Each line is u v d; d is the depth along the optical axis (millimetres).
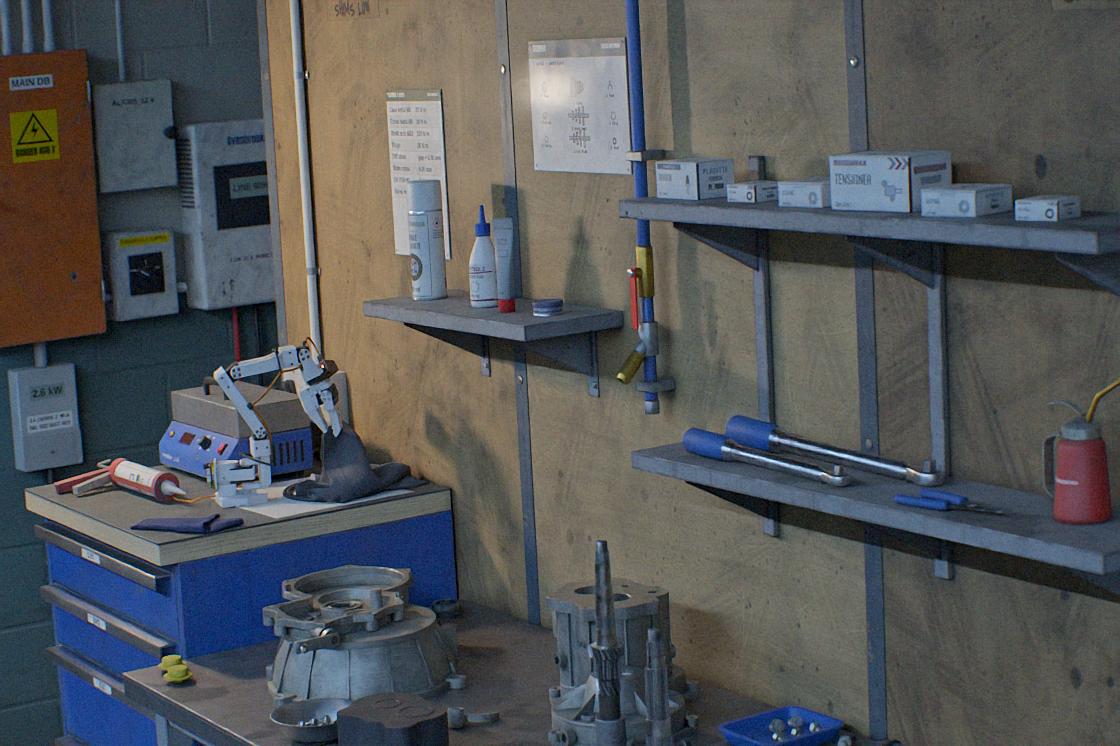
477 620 4302
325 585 4188
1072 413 3039
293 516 4285
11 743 6181
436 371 4461
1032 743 3177
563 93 3965
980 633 3243
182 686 3978
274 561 4260
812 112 3417
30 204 5949
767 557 3644
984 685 3248
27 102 5919
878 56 3278
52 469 6124
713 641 3795
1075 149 2975
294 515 4293
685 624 3857
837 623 3514
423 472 4554
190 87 6307
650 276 3761
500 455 4297
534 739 3575
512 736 3597
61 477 6198
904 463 3230
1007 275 3112
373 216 4600
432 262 4205
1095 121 2938
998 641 3213
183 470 4731
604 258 3928
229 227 6270
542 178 4061
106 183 6094
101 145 6076
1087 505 2895
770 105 3499
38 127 5941
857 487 3212
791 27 3434
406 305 4158
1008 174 3086
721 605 3764
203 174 6216
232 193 6265
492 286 4049
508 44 4100
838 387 3445
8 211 5917
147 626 4332
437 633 3903
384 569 4180
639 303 3857
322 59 4704
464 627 4259
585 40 3889
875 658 3445
